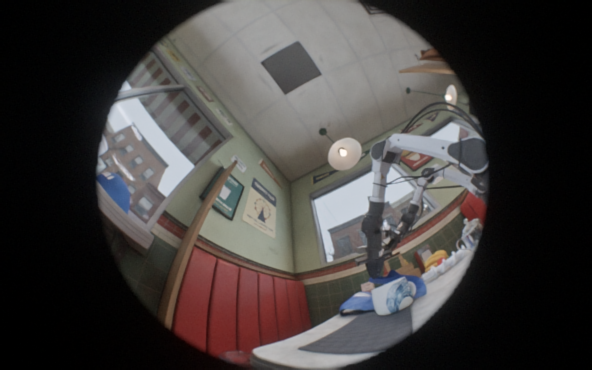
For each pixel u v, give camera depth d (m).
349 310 0.334
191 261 0.366
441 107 1.150
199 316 0.220
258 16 0.674
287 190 2.060
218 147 1.056
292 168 2.149
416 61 0.865
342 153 1.112
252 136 1.768
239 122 1.618
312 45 1.004
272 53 1.063
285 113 1.593
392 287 0.162
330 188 1.750
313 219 1.483
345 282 0.786
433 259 0.340
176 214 0.489
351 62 1.120
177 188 0.558
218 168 0.946
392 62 1.004
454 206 0.537
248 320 0.355
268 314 0.461
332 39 0.928
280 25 0.801
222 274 0.452
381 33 0.726
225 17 0.592
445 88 0.968
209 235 0.614
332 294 0.759
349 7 0.526
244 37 0.867
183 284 0.271
